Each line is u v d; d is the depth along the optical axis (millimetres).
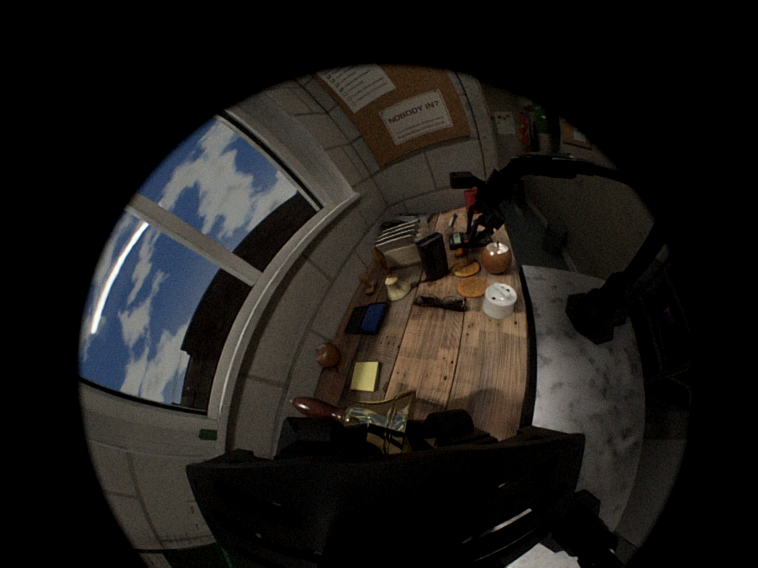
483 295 266
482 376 232
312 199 336
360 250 484
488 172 201
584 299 183
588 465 132
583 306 190
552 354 264
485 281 263
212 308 1560
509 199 1069
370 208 440
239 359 235
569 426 198
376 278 473
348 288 493
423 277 366
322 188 315
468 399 234
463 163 208
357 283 524
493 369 224
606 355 157
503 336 227
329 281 417
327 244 359
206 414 245
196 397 1512
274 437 349
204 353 1600
